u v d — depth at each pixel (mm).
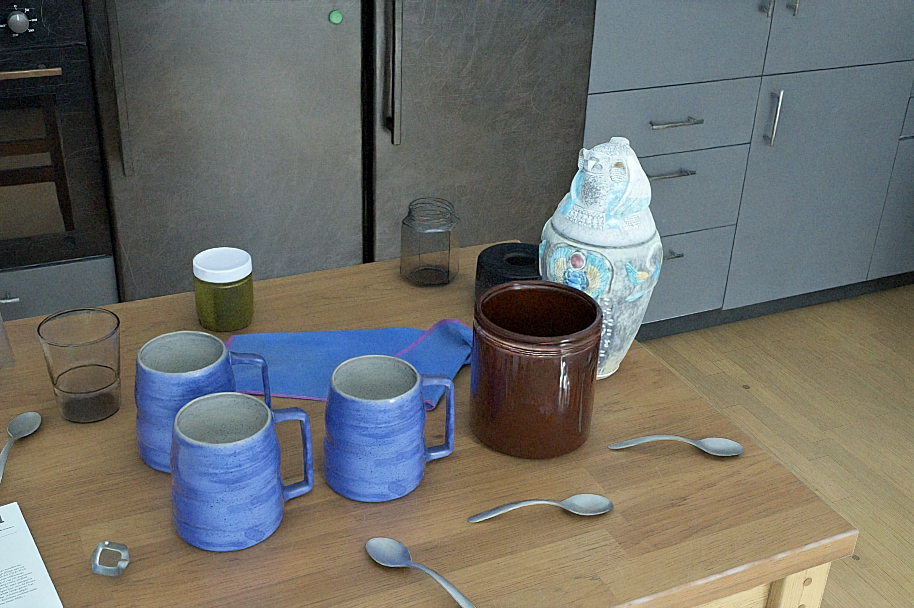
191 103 2375
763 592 1049
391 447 1002
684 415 1181
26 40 2207
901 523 2694
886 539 2637
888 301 3770
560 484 1064
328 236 2665
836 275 3600
